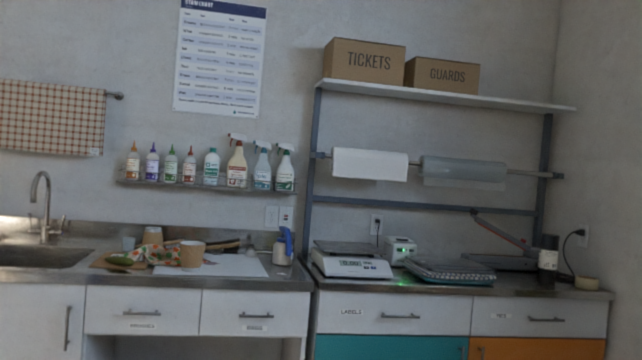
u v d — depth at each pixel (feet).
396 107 8.755
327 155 7.877
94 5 7.763
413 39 8.759
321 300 6.616
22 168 7.672
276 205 8.433
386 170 7.960
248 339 8.370
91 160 7.853
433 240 8.994
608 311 7.586
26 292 5.934
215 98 8.154
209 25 8.086
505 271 8.364
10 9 7.545
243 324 6.436
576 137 8.574
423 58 7.950
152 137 8.010
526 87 9.207
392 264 7.899
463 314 7.011
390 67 7.852
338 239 8.662
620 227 7.483
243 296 6.420
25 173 7.683
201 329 6.338
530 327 7.218
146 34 7.925
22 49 7.600
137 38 7.902
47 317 5.989
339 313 6.668
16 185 7.667
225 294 6.376
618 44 7.798
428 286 6.823
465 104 8.817
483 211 8.889
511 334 7.166
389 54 7.839
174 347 8.148
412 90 7.895
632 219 7.276
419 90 7.917
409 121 8.811
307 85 8.443
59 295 6.004
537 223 9.107
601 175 7.939
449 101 8.617
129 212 7.994
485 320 7.079
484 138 9.094
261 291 6.461
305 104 8.451
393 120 8.755
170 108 8.043
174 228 8.085
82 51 7.760
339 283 6.584
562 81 9.049
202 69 8.095
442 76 8.016
